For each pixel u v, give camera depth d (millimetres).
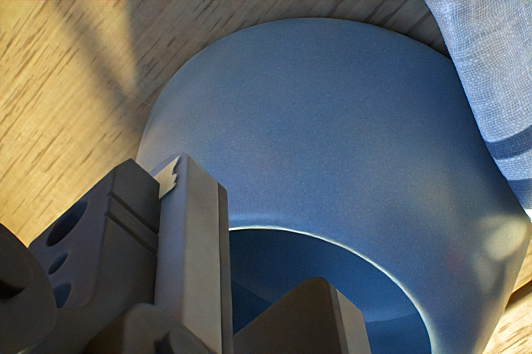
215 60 305
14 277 72
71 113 354
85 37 334
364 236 261
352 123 274
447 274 269
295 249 359
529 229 316
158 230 112
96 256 99
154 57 332
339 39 294
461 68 266
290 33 299
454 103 291
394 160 270
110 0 323
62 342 84
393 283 358
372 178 265
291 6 310
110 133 356
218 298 102
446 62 298
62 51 340
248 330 137
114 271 98
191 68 313
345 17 308
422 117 281
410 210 266
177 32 325
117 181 112
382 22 306
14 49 344
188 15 320
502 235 290
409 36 307
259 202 264
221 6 315
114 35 331
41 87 351
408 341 347
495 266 286
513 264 300
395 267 262
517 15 265
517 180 283
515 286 355
